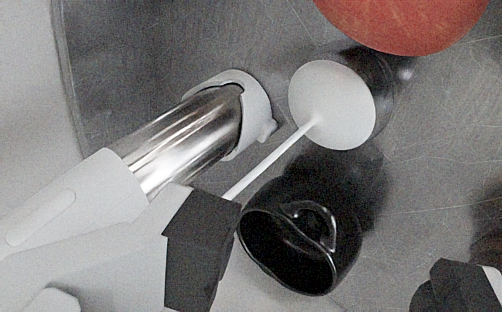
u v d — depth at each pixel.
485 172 0.175
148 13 0.275
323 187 0.249
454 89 0.164
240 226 0.282
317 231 0.231
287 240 0.324
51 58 0.254
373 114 0.153
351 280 0.320
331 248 0.225
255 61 0.247
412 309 0.064
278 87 0.247
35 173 0.312
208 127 0.223
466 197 0.193
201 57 0.282
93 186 0.169
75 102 0.267
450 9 0.092
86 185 0.167
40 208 0.150
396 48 0.116
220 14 0.242
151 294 0.050
